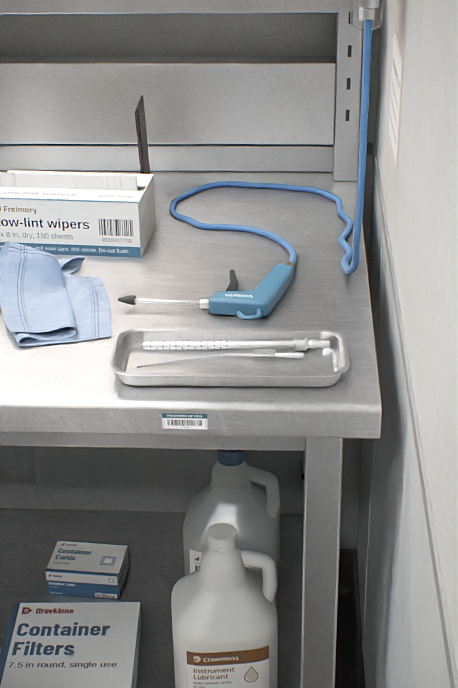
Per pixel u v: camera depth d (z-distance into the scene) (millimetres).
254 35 1905
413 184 1290
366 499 2063
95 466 2309
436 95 1080
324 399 1314
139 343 1427
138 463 2300
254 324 1477
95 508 2356
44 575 2077
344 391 1328
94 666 1788
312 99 1854
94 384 1352
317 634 1520
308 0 1670
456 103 939
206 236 1727
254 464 2285
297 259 1649
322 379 1326
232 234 1732
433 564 1023
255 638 1684
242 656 1694
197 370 1374
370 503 1949
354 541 2355
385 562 1605
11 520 2220
